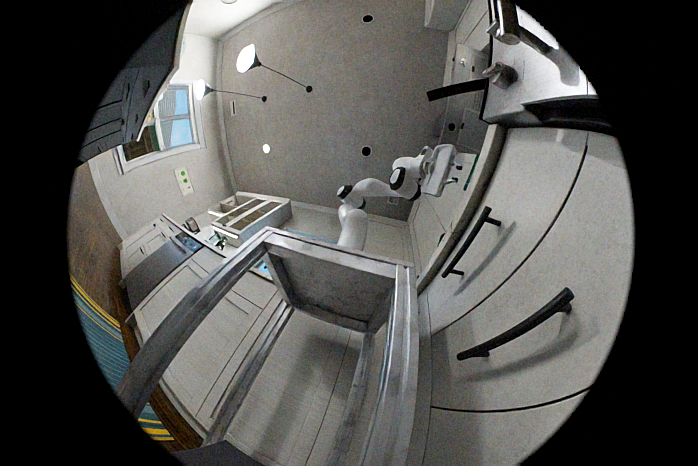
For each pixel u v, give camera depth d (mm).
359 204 893
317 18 783
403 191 573
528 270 100
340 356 477
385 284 260
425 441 94
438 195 439
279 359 435
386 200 2406
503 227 157
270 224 2015
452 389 134
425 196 1465
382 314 337
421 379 227
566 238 55
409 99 1412
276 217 2118
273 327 421
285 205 2271
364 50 1103
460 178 741
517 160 125
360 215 593
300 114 1879
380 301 355
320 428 244
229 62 1258
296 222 2404
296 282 443
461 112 583
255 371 291
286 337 517
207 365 316
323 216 2657
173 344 97
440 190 431
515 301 107
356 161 2157
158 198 1388
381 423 76
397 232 1825
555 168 64
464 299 213
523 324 66
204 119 1731
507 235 146
